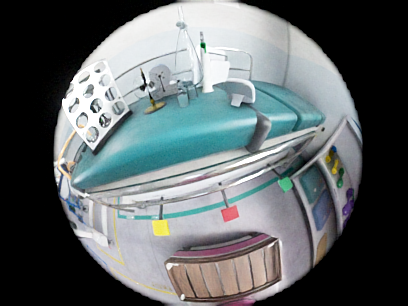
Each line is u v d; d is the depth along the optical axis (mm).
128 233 397
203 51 144
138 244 355
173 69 441
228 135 158
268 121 142
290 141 176
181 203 608
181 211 571
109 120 215
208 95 231
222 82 358
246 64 492
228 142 174
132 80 371
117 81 301
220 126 145
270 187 615
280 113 166
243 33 228
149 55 280
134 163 141
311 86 314
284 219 431
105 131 149
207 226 500
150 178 190
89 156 138
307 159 660
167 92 255
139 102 333
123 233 380
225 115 153
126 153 126
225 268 172
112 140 155
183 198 272
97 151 126
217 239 437
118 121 180
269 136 200
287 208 477
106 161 117
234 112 159
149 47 224
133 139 138
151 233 445
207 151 178
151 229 467
